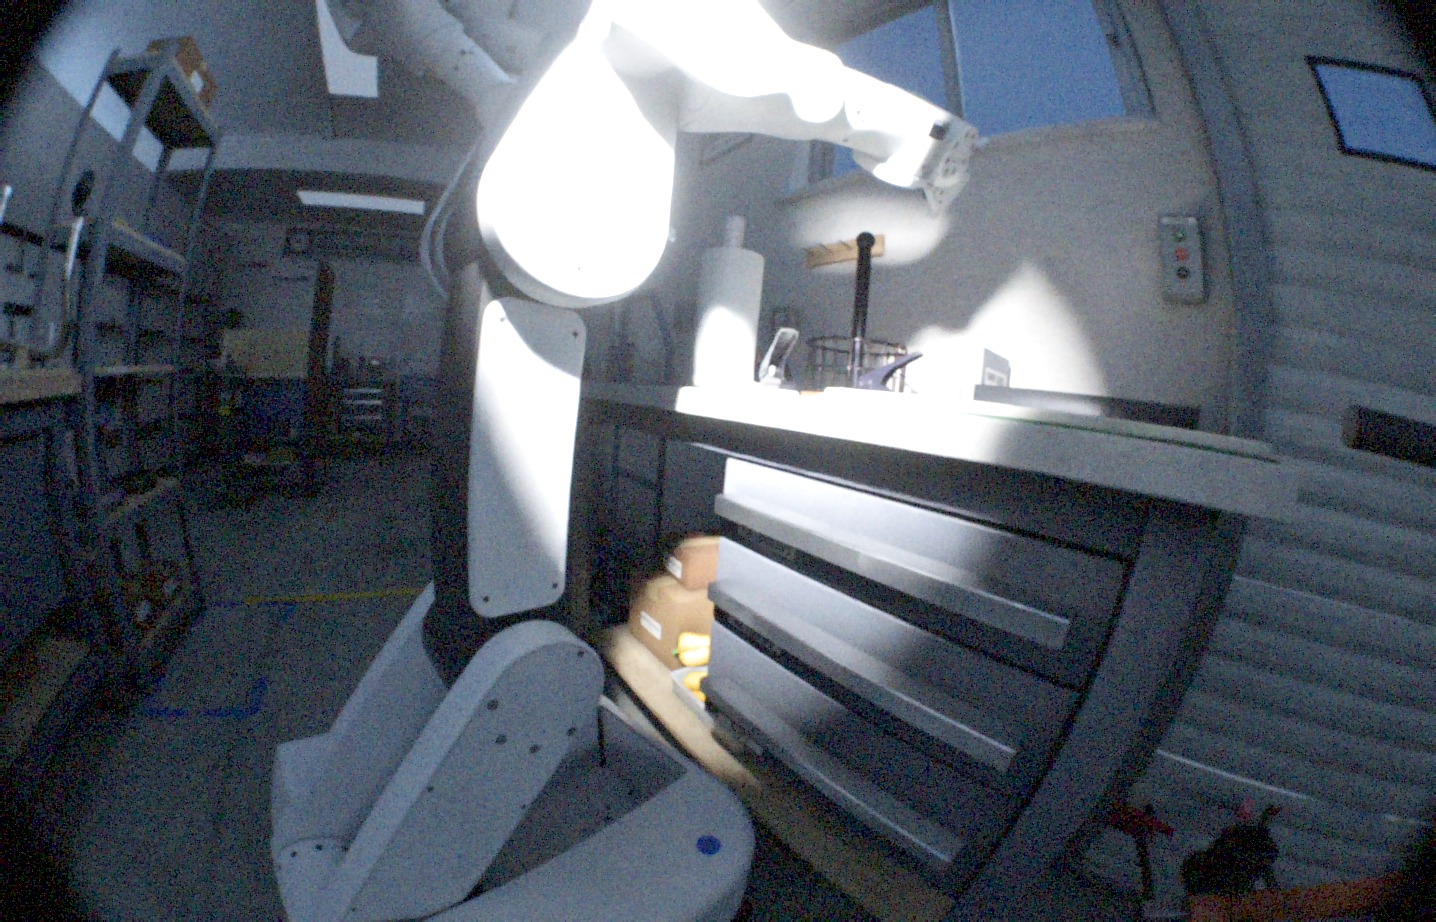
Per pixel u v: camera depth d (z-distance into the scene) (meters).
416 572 1.689
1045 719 0.265
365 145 2.204
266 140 1.675
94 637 0.310
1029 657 0.284
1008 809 0.272
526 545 0.353
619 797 0.598
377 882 0.195
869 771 0.395
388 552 1.820
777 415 0.431
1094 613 0.248
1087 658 0.247
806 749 0.448
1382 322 0.185
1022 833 0.245
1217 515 0.175
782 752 0.452
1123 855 0.438
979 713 0.307
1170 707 0.458
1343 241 0.220
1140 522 0.225
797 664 0.483
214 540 1.374
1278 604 0.346
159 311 1.624
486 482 0.318
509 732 0.308
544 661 0.333
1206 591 0.445
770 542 0.519
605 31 0.221
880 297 1.051
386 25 0.268
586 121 0.265
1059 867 0.525
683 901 0.315
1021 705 0.283
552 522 0.371
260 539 1.559
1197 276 0.465
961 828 0.302
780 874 0.621
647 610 1.055
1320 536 0.300
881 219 1.029
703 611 1.001
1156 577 0.206
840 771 0.411
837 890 0.577
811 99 0.286
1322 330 0.291
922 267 0.952
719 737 0.763
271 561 1.401
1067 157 0.642
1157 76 0.432
